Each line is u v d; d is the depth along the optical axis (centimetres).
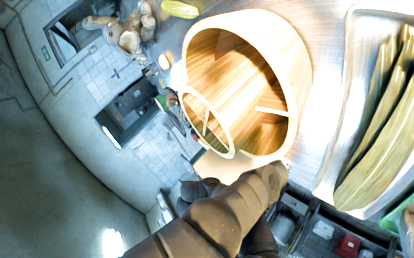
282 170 6.7
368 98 10.2
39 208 54.9
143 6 37.5
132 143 267.1
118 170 253.3
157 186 330.4
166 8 28.4
